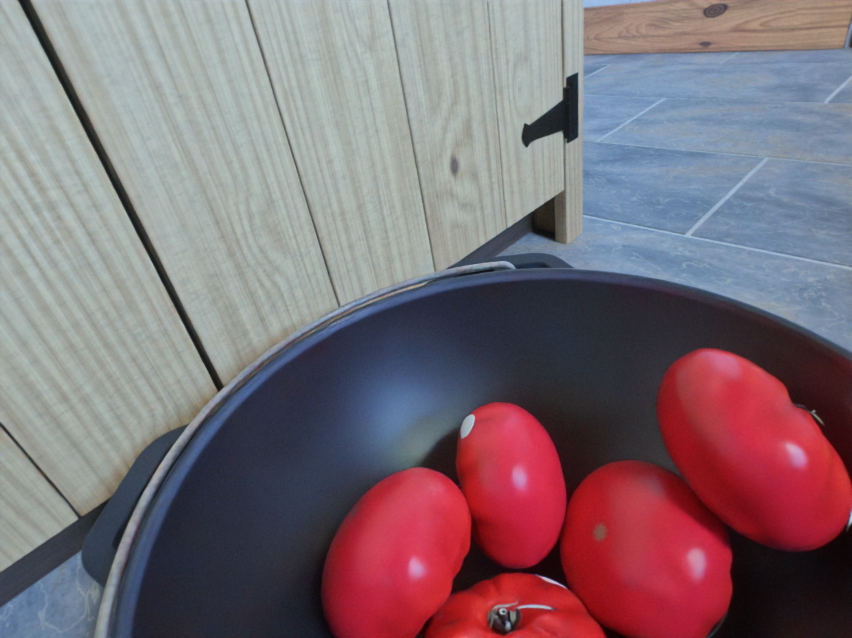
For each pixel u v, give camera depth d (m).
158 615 0.260
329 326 0.407
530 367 0.434
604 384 0.411
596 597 0.298
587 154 1.029
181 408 0.417
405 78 0.471
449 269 0.436
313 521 0.370
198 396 0.424
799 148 0.883
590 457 0.405
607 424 0.406
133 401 0.389
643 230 0.753
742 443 0.249
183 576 0.286
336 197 0.458
